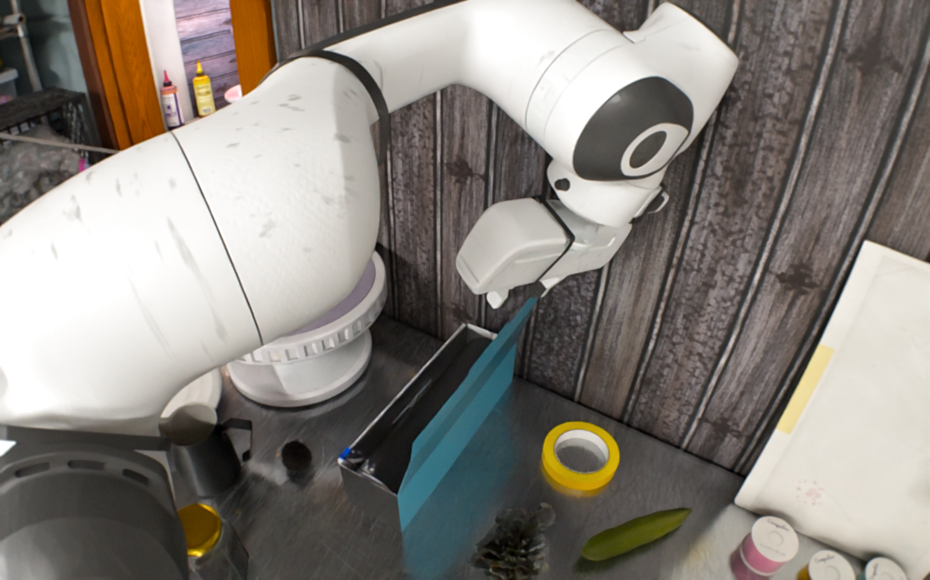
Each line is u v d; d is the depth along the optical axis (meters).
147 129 1.482
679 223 0.603
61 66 1.445
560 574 0.596
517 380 0.865
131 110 1.402
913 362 0.478
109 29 1.243
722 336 0.638
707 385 0.687
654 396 0.752
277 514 0.651
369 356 0.881
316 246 0.212
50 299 0.165
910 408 0.493
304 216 0.205
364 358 0.864
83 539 0.155
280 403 0.791
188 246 0.184
